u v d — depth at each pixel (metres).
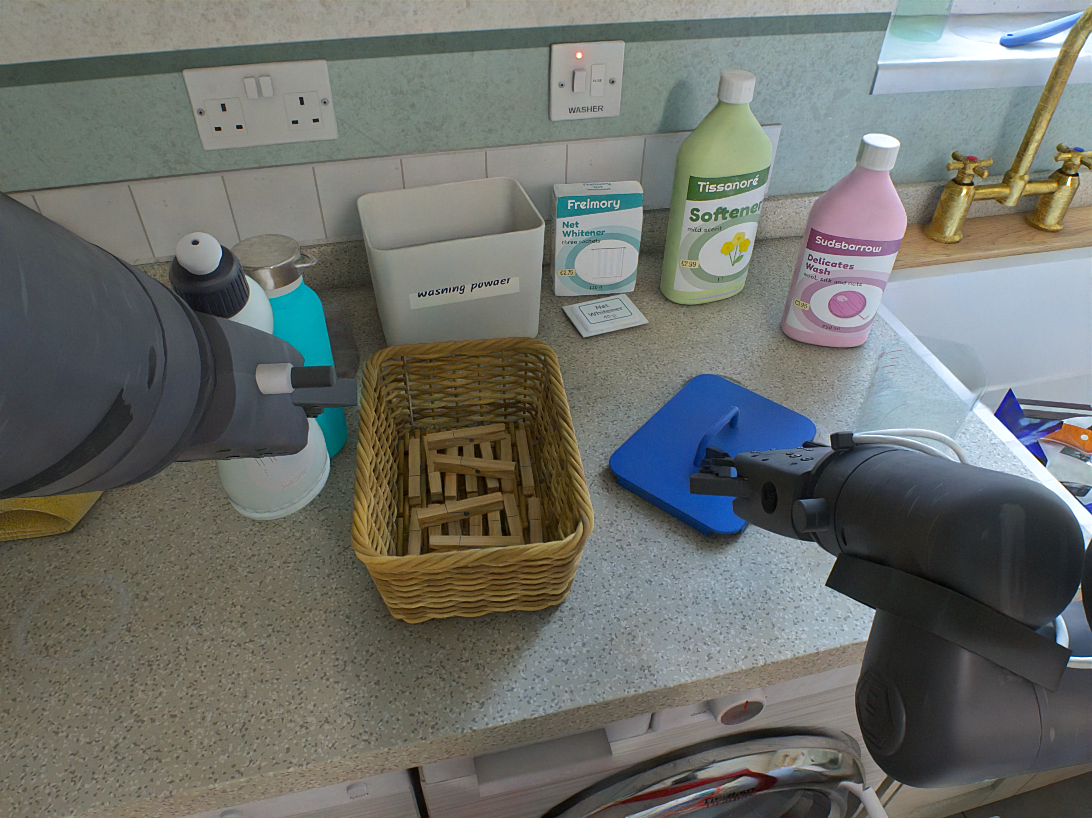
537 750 0.667
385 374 0.709
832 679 0.736
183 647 0.579
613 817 0.758
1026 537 0.324
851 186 0.764
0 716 0.534
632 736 0.711
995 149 1.078
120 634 0.587
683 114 0.933
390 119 0.854
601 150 0.932
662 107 0.920
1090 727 0.334
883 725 0.351
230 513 0.681
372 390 0.664
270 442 0.288
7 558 0.638
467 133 0.885
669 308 0.934
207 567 0.636
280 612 0.605
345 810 0.682
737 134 0.809
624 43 0.851
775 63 0.916
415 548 0.629
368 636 0.590
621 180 0.965
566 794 0.777
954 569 0.327
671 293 0.933
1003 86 1.006
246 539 0.659
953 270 1.033
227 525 0.670
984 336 1.123
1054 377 1.226
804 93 0.952
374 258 0.750
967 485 0.341
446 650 0.582
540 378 0.726
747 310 0.934
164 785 0.502
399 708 0.546
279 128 0.822
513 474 0.690
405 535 0.658
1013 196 1.052
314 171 0.865
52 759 0.512
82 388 0.169
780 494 0.477
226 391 0.253
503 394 0.748
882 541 0.376
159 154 0.818
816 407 0.800
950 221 1.052
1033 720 0.330
